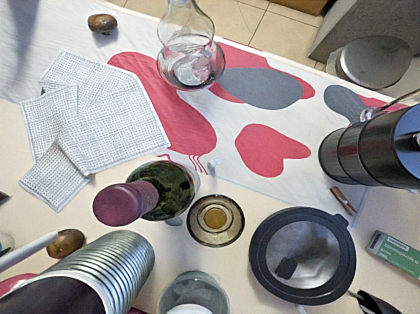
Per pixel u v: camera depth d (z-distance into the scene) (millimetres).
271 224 346
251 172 417
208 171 418
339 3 1211
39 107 433
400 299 389
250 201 411
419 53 1129
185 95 438
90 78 441
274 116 432
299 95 437
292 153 422
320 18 1429
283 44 1402
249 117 432
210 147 424
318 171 417
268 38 1408
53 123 427
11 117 434
